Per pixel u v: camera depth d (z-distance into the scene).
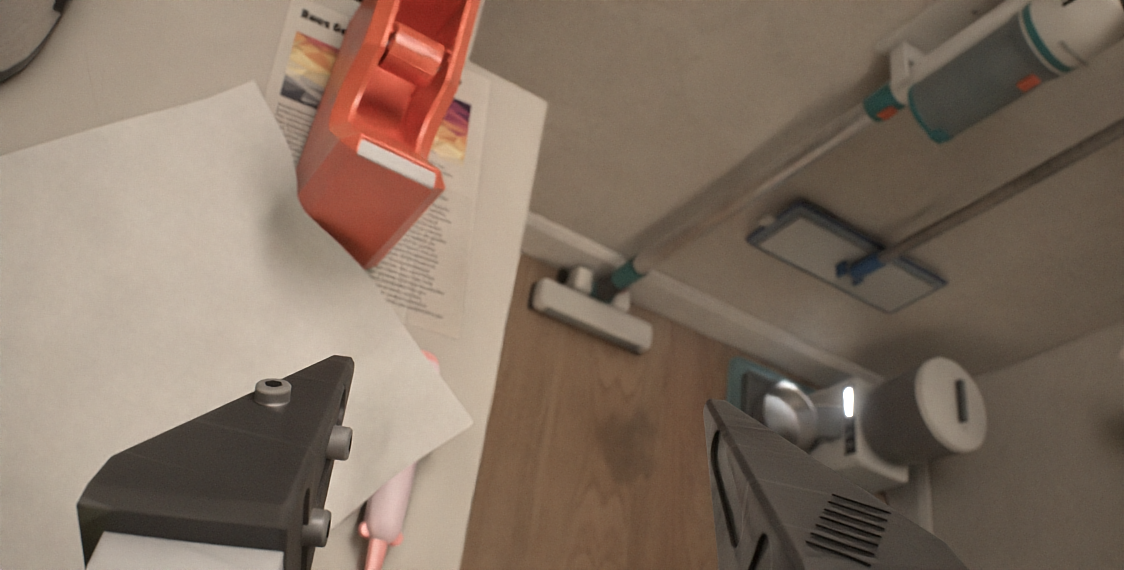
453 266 0.528
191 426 0.142
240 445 0.138
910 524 0.146
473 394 0.503
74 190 0.432
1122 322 1.686
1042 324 1.733
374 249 0.472
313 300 0.469
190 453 0.133
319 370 0.171
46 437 0.385
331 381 0.166
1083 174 1.386
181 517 0.119
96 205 0.435
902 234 1.564
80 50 0.461
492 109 0.591
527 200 0.577
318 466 0.145
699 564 1.664
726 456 0.171
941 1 1.154
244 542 0.121
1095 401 1.673
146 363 0.419
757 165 1.466
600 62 1.325
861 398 1.832
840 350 1.906
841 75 1.289
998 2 1.143
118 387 0.409
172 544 0.120
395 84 0.538
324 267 0.467
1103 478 1.602
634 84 1.353
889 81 1.226
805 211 1.497
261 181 0.475
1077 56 0.999
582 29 1.279
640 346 1.742
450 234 0.536
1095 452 1.635
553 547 1.524
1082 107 1.276
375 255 0.478
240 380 0.439
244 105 0.488
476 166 0.565
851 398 1.832
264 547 0.122
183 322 0.435
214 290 0.449
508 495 1.518
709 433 0.181
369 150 0.415
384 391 0.462
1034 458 1.737
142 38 0.482
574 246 1.691
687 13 1.233
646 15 1.244
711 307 1.809
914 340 1.837
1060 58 1.005
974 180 1.430
